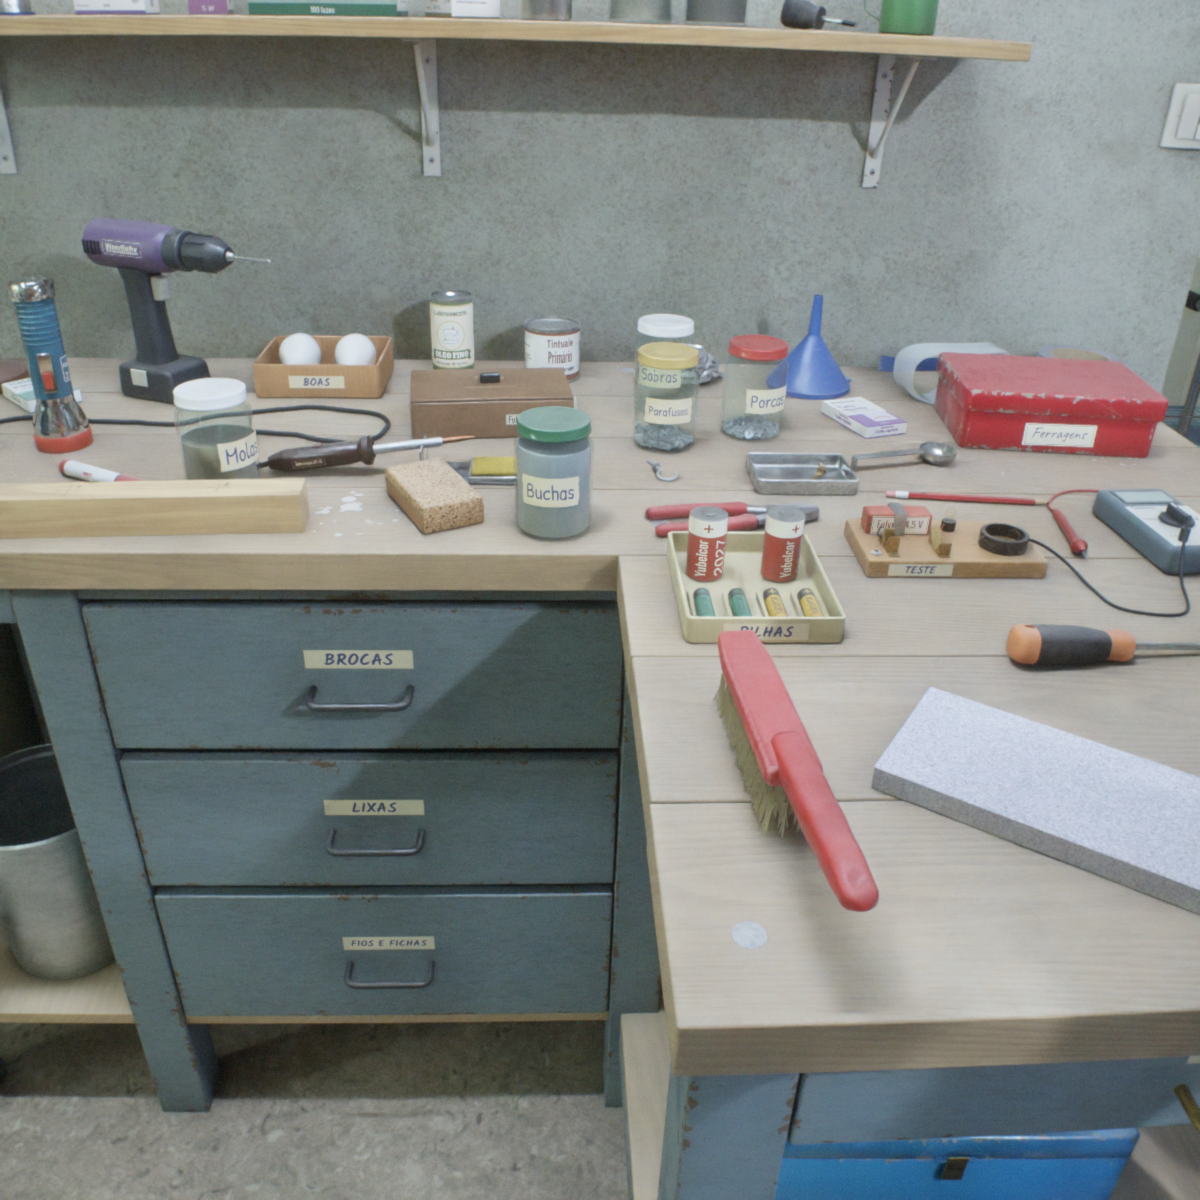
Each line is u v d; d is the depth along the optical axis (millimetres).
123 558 970
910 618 903
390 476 1070
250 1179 1346
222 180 1384
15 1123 1396
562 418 986
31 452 1173
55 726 1100
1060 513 1080
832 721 769
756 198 1429
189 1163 1361
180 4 1279
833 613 881
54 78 1312
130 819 1167
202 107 1339
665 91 1357
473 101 1353
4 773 1384
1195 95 1366
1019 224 1460
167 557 972
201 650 1064
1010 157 1415
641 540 1019
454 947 1288
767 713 668
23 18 1106
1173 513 1022
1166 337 1550
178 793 1152
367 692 1098
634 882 1246
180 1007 1321
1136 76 1370
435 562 988
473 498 1023
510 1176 1364
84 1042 1515
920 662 842
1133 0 1324
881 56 1341
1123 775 692
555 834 1205
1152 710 791
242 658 1071
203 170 1377
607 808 1190
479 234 1436
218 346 1493
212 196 1394
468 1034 1556
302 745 1127
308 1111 1435
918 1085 614
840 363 1549
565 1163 1383
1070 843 636
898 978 563
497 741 1136
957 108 1382
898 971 568
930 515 997
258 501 992
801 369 1410
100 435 1223
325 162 1380
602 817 1196
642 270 1470
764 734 650
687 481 1149
